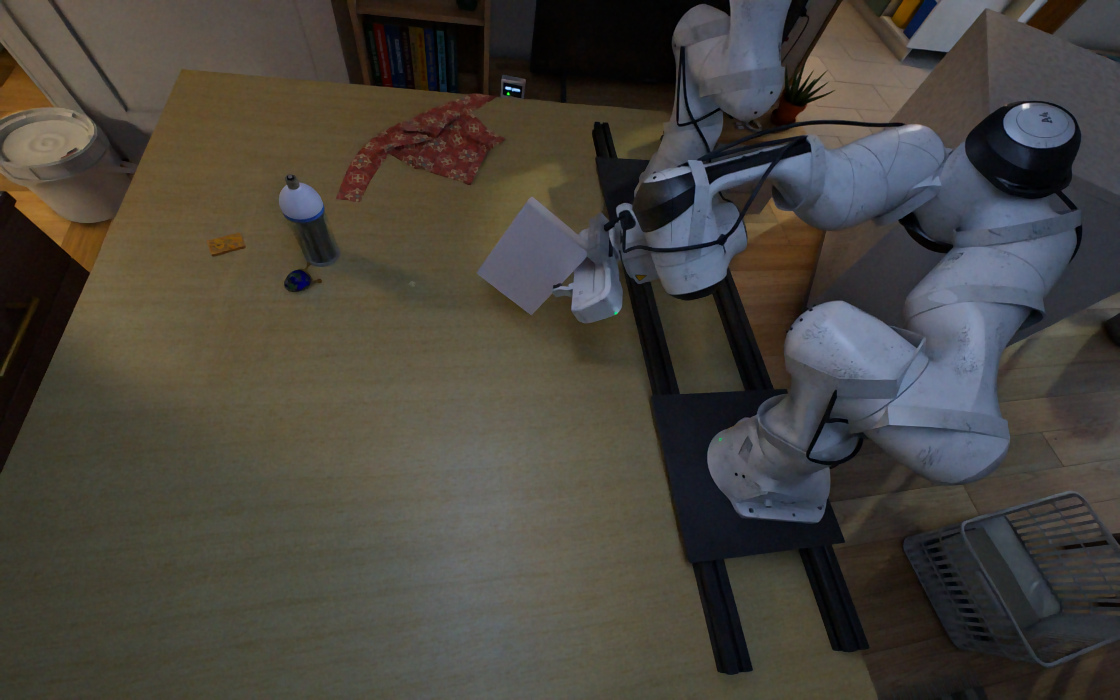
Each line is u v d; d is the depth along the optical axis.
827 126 2.896
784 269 2.201
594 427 0.872
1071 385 2.153
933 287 0.546
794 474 0.683
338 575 0.687
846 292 1.782
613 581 0.747
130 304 0.834
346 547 0.706
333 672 0.631
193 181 0.989
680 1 1.574
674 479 0.800
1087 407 2.102
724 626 0.706
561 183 1.182
